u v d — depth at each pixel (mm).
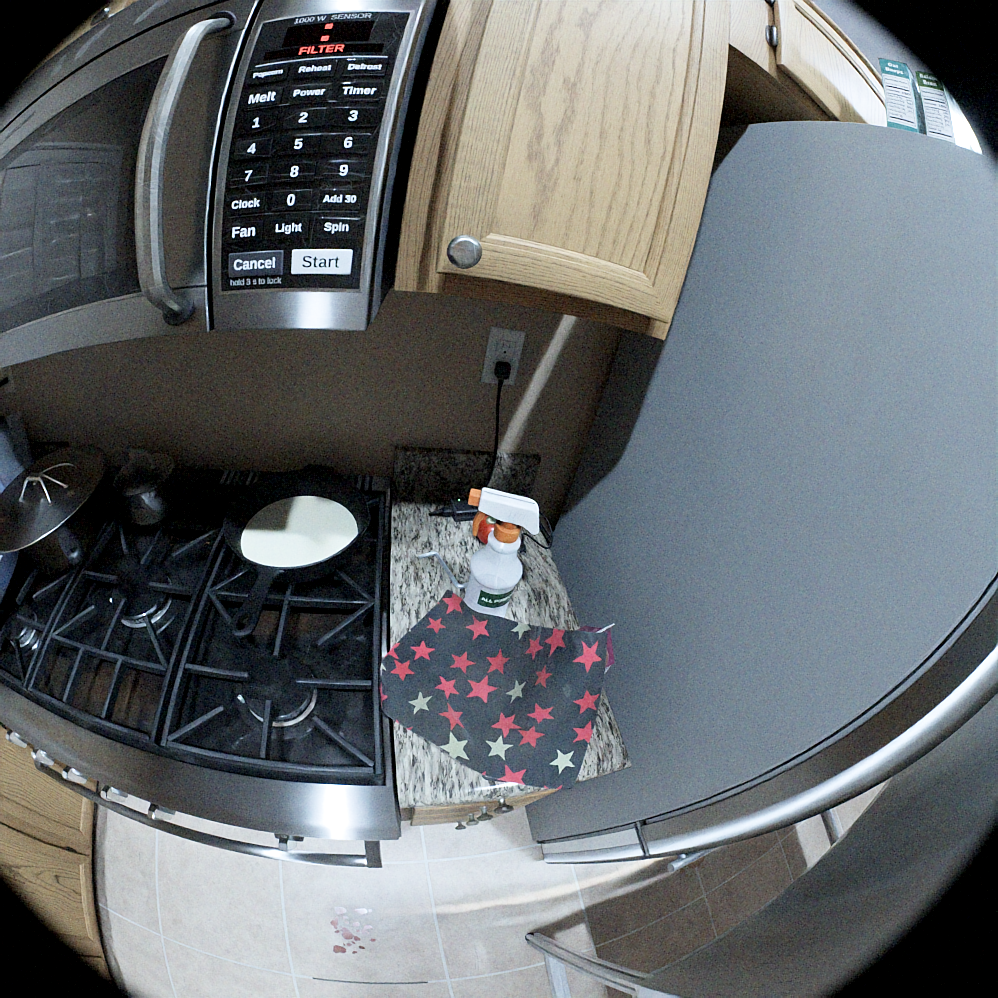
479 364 702
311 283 234
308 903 574
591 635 411
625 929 582
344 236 217
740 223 342
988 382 84
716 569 432
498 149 244
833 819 630
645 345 591
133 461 523
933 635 135
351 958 439
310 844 752
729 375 412
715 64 161
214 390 621
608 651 437
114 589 433
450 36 167
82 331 189
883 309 184
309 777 351
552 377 742
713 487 447
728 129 295
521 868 804
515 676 478
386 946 507
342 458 775
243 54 97
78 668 289
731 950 156
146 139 94
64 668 303
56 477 406
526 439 824
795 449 318
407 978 411
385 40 121
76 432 564
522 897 713
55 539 360
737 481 405
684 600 486
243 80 114
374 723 389
